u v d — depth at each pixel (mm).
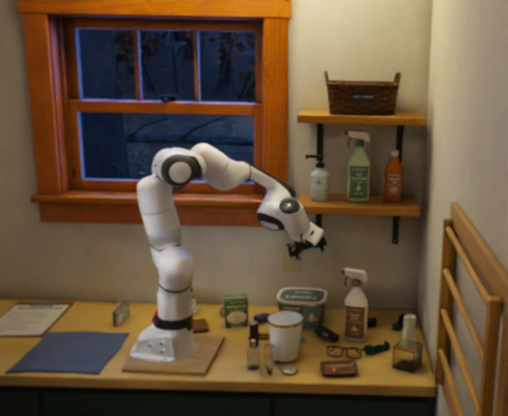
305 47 2431
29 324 2418
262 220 2224
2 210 2589
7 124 2512
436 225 2160
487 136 1416
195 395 2084
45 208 2567
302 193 2544
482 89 1480
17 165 2547
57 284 2656
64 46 2549
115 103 2561
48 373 2071
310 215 2576
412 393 2048
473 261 1446
